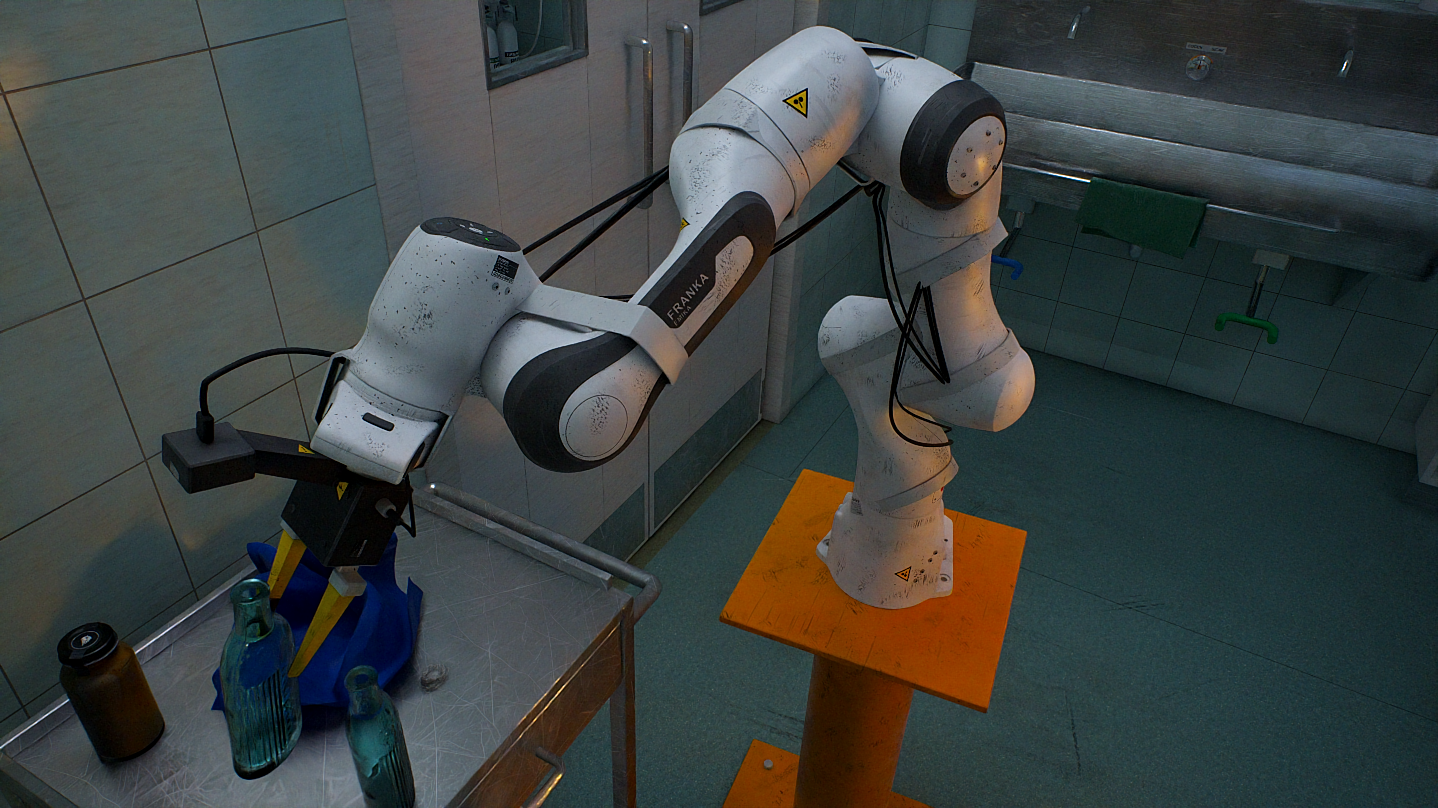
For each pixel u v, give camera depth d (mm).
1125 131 2835
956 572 1298
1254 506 2675
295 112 1098
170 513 1117
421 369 683
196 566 1172
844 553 1252
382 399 680
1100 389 3149
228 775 919
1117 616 2306
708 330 721
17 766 898
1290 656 2226
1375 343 2817
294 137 1107
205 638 1055
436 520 1227
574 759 1920
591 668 1092
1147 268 3027
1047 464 2797
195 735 954
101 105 914
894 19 2716
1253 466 2830
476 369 728
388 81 1196
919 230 945
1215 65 2656
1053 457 2827
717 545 2454
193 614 1059
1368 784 1955
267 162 1086
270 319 1154
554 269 752
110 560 1069
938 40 3007
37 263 907
